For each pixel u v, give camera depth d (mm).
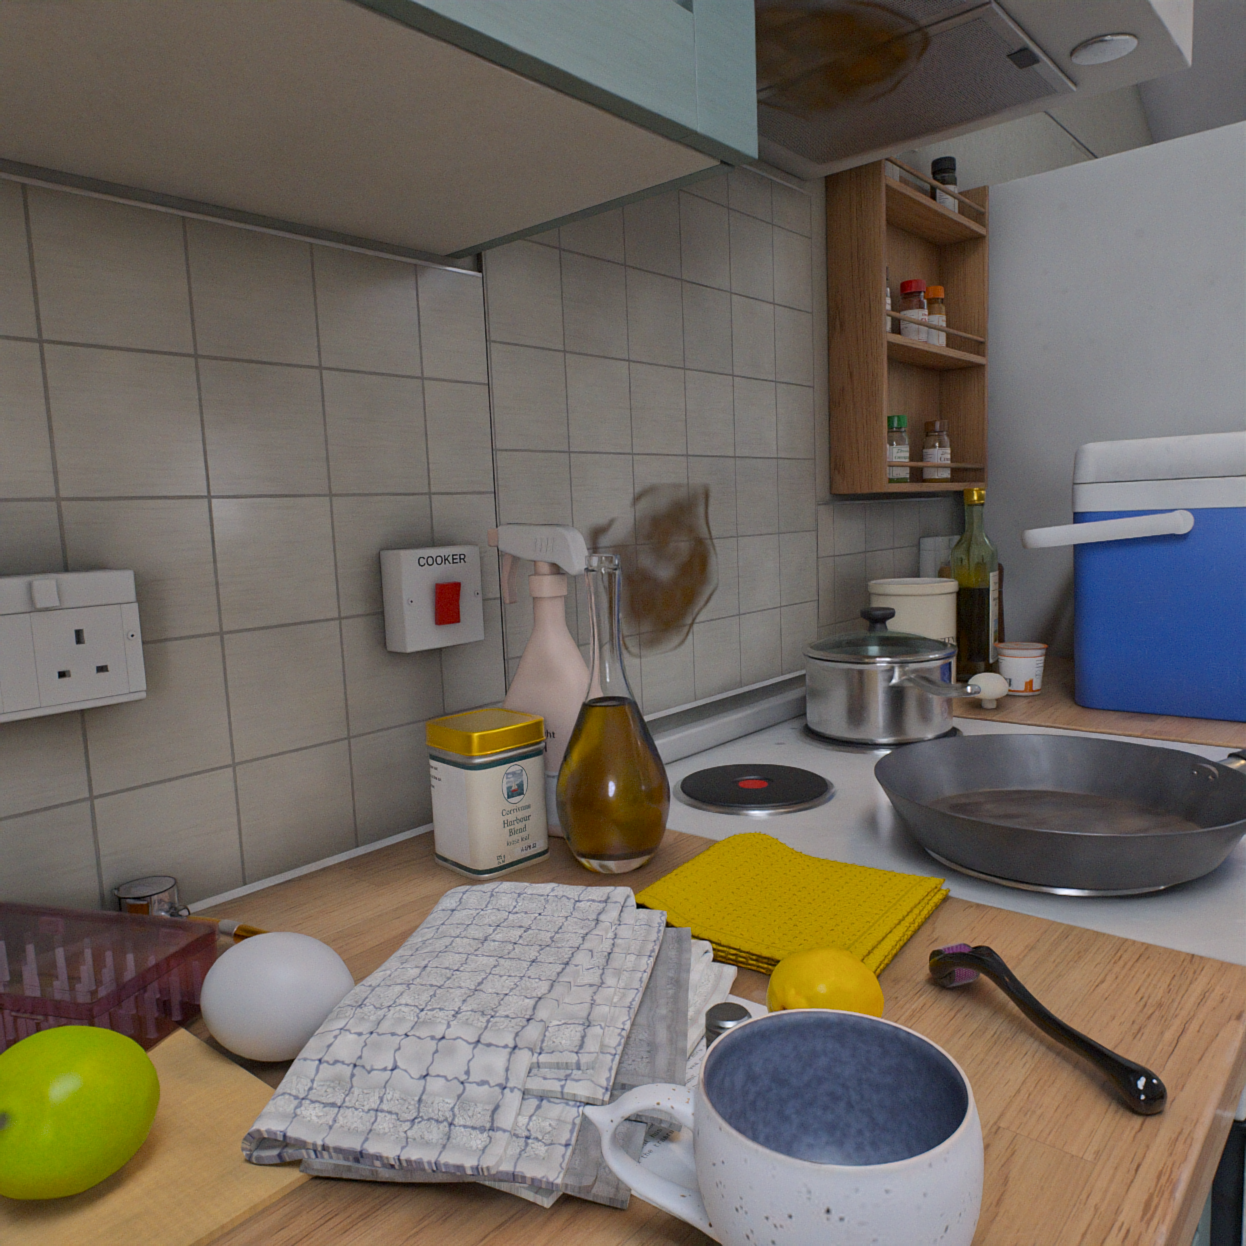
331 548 766
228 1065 484
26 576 571
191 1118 442
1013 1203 373
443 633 819
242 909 692
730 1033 367
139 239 644
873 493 1487
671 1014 480
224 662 703
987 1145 407
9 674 566
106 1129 377
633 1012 452
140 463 652
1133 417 1528
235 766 714
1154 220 1477
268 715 732
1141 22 895
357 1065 421
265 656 728
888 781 803
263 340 714
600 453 1003
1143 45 942
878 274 1304
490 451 888
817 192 1327
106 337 632
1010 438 1657
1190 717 1152
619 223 1008
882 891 640
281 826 745
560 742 801
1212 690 1131
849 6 832
